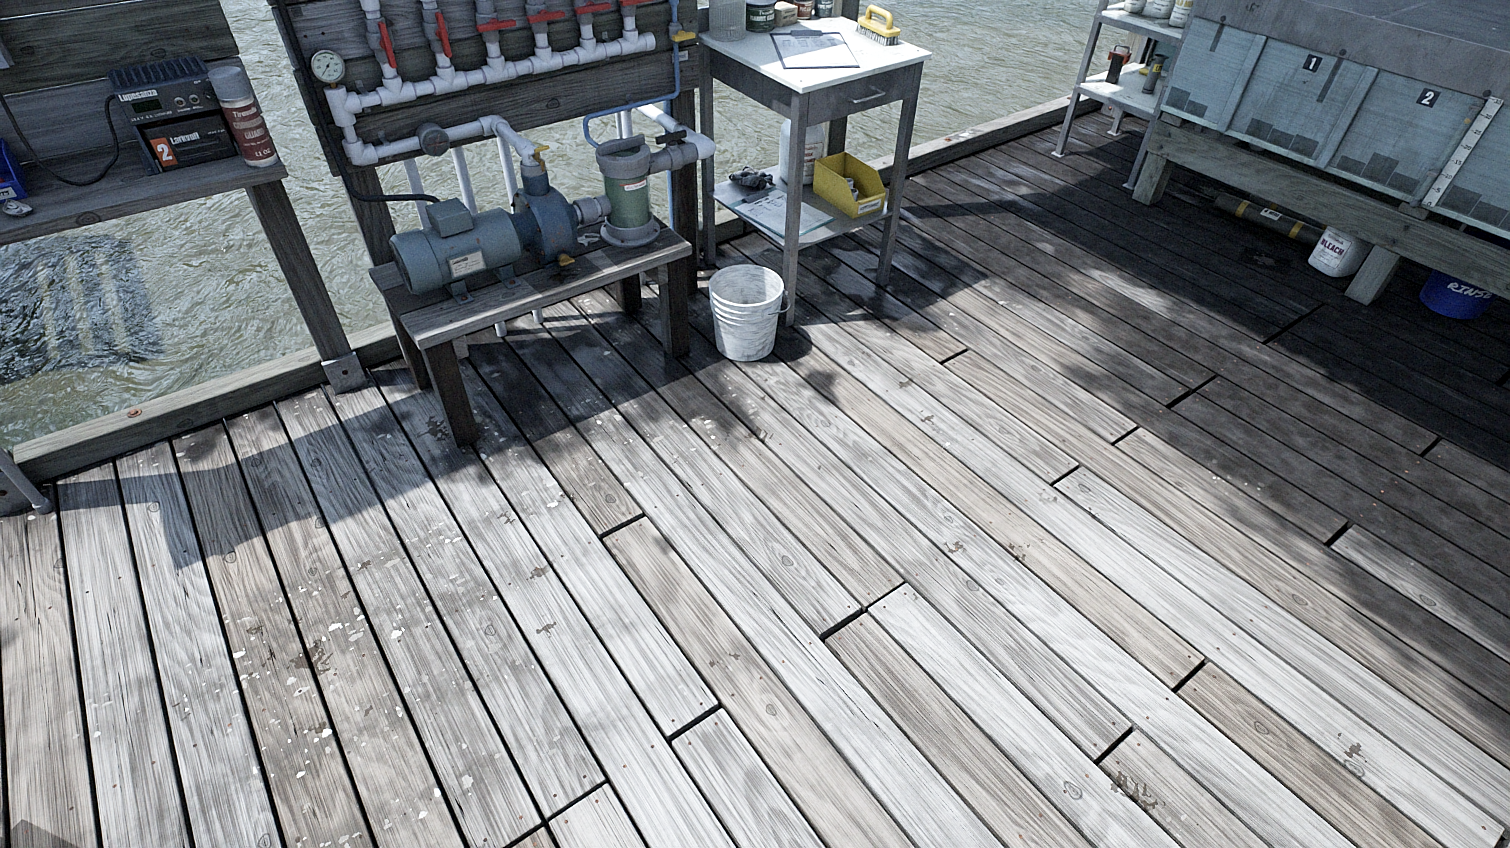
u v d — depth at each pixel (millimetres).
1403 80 2632
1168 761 1708
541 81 2298
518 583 2010
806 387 2588
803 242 2652
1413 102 2633
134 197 1675
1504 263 2614
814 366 2668
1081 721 1770
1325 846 1588
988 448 2397
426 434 2395
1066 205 3530
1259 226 3424
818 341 2769
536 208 2158
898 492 2260
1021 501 2244
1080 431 2460
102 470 2264
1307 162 2953
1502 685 1854
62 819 1580
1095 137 4069
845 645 1898
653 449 2378
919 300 2965
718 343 2690
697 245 3045
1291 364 2725
